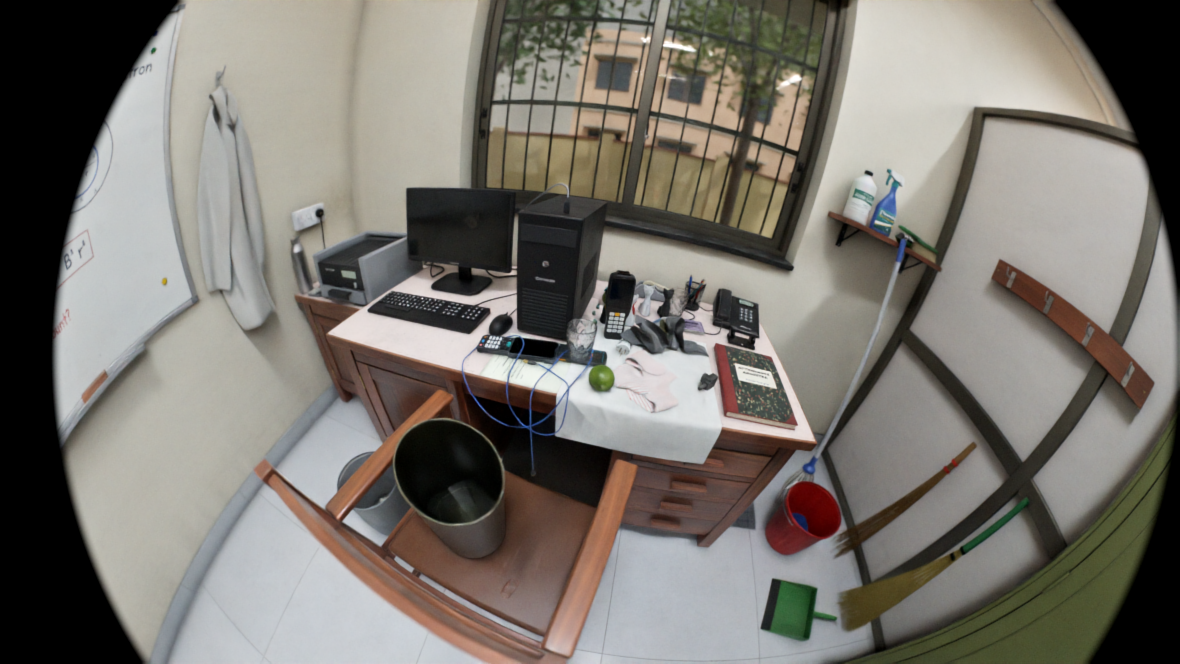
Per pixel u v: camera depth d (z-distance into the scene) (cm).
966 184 72.7
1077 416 24.9
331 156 97.0
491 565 62.6
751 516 130.0
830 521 109.1
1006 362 59.3
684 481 90.5
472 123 108.6
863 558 107.7
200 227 41.7
